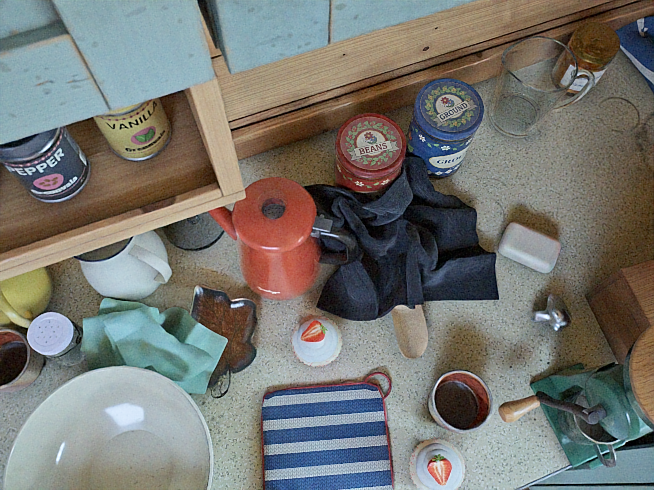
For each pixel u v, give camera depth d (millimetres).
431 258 796
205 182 429
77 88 274
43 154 372
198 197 412
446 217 849
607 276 859
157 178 429
